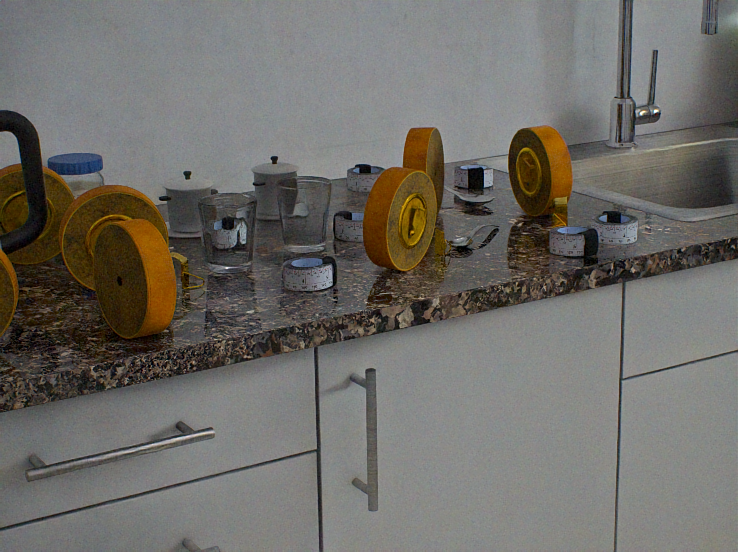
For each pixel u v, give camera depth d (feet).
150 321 4.811
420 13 7.391
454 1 7.482
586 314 5.949
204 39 6.801
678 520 6.523
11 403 4.580
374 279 5.588
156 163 6.816
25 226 5.491
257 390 5.202
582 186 7.045
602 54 8.075
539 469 6.008
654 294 6.125
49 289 5.530
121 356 4.771
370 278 5.602
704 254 6.041
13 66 6.356
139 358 4.780
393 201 5.496
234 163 7.031
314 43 7.111
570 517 6.165
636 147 7.933
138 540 5.086
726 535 6.717
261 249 6.043
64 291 5.501
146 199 5.398
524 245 6.035
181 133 6.848
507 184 7.151
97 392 4.730
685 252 5.980
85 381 4.696
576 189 6.978
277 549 5.406
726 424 6.545
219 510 5.234
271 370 5.214
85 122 6.588
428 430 5.654
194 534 5.201
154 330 4.878
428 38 7.451
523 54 7.790
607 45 8.079
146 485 5.053
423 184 5.679
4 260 4.772
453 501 5.803
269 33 6.971
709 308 6.318
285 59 7.047
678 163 8.001
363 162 7.415
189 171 6.312
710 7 7.215
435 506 5.760
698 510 6.578
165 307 4.810
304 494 5.414
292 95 7.112
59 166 6.247
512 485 5.950
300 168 7.229
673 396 6.325
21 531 4.843
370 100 7.353
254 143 7.063
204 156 6.938
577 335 5.950
